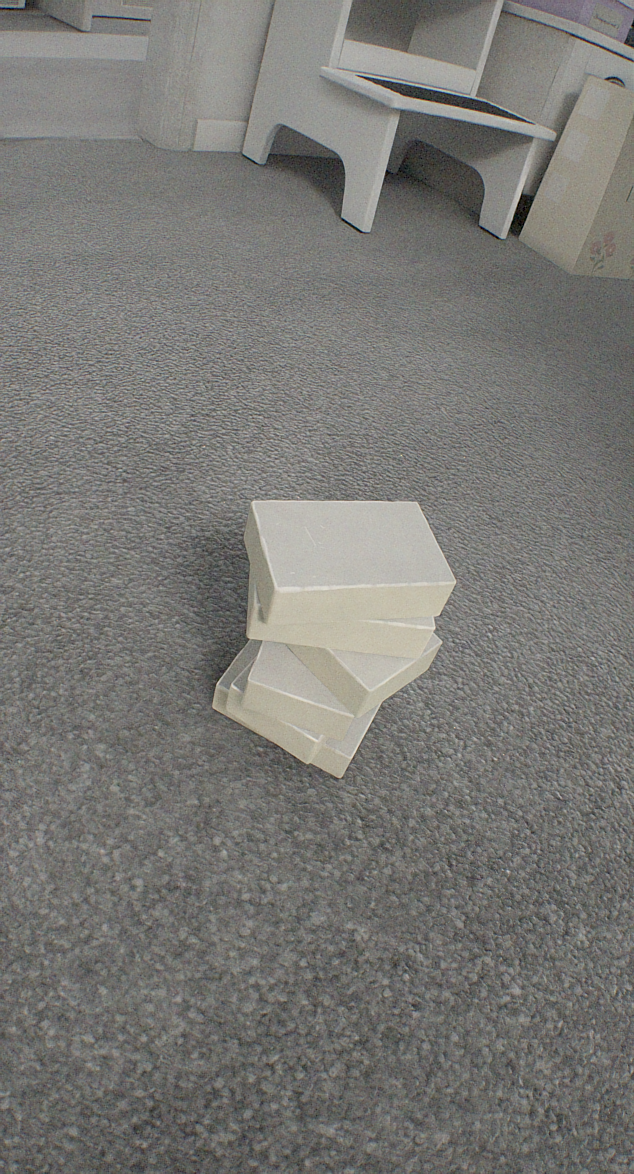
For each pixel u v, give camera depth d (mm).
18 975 299
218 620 480
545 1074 321
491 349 889
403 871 387
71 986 303
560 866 411
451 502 634
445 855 400
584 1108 311
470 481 665
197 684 441
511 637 536
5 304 699
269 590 317
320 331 805
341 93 1020
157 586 487
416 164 1459
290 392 696
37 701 403
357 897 371
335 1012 325
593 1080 322
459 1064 318
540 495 680
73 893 334
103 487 541
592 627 567
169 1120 272
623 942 383
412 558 343
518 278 1131
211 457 597
